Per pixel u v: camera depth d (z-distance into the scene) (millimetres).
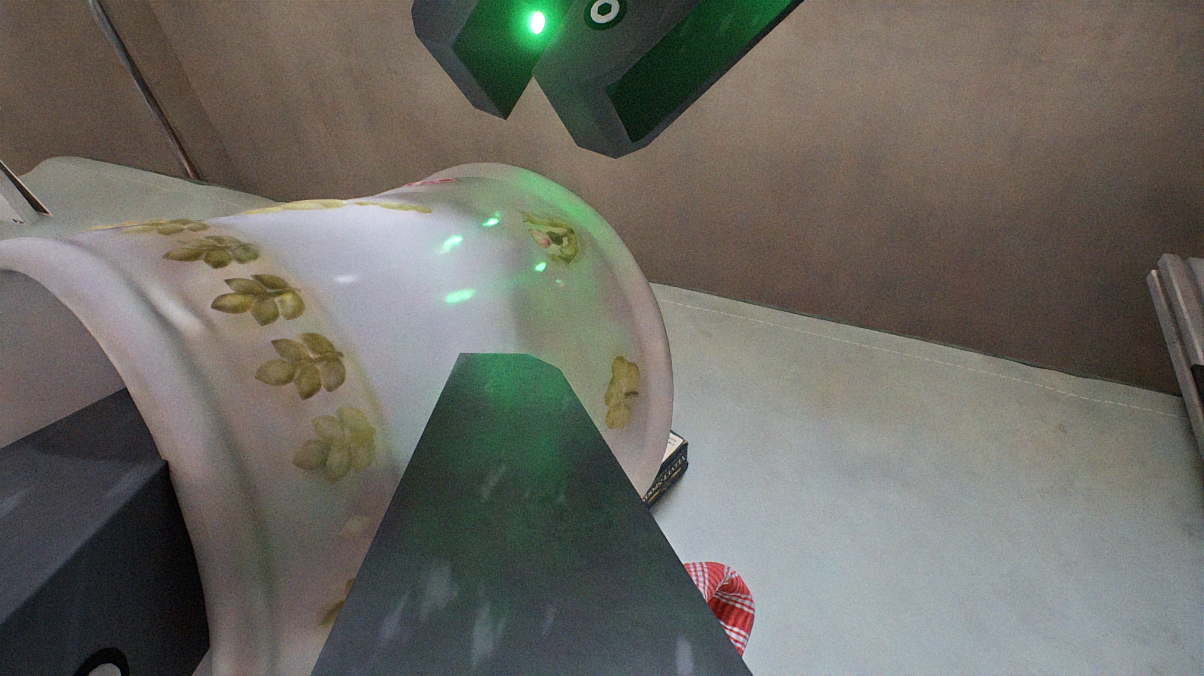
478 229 130
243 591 77
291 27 1175
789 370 541
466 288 116
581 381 129
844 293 1122
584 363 130
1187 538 427
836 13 830
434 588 57
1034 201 898
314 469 85
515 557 60
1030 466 469
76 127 1198
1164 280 554
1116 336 989
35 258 83
